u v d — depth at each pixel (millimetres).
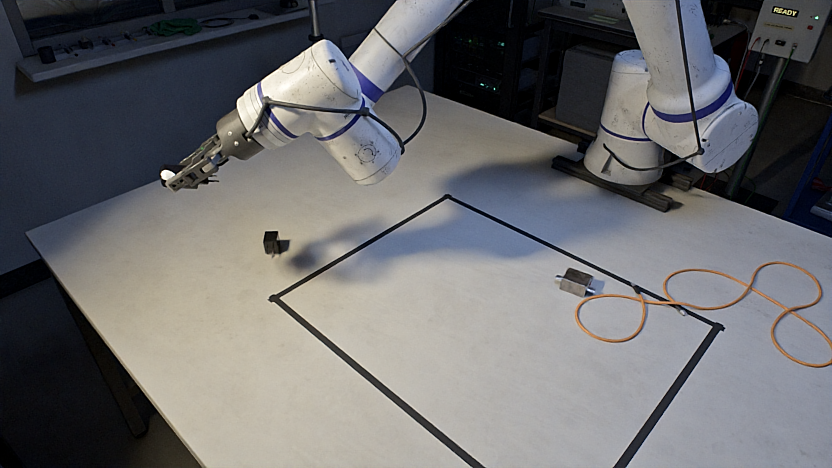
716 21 2650
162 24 2146
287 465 793
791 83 4027
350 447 817
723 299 1077
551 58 4538
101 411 1807
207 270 1153
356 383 914
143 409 1815
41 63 1926
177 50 2351
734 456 800
